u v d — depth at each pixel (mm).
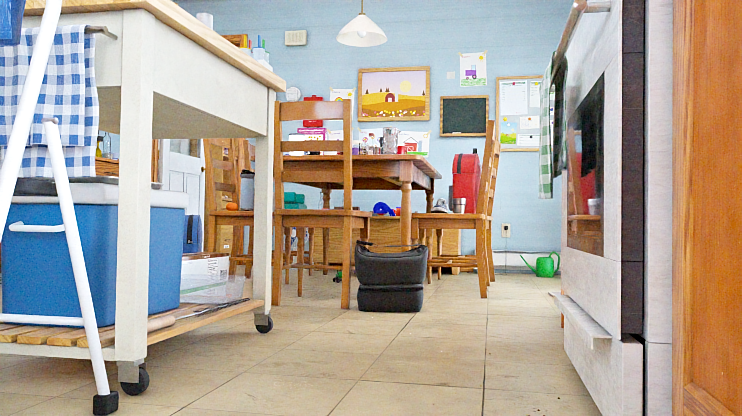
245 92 1914
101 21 1363
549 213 4869
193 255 2424
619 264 924
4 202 974
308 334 2092
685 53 851
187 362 1652
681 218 856
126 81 1339
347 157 2729
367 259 2642
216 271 2559
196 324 1604
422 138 5092
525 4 4953
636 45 939
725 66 724
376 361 1698
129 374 1328
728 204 711
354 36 4000
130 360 1318
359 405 1285
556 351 1870
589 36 1214
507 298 3213
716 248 747
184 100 1536
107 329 1481
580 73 1334
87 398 1306
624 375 918
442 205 3378
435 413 1238
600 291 1064
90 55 1314
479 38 5020
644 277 935
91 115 1308
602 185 1056
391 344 1940
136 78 1335
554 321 2460
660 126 915
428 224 3270
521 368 1640
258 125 2023
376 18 5201
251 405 1274
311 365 1639
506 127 4946
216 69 1712
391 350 1848
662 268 909
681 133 860
